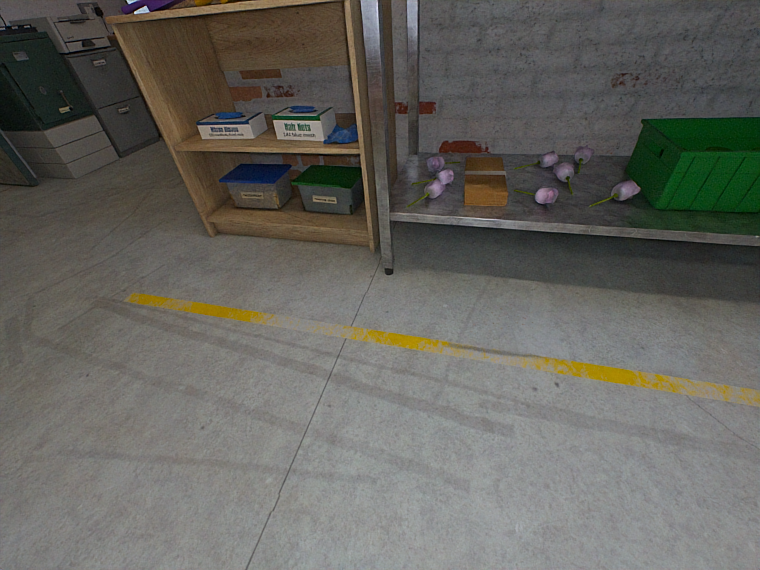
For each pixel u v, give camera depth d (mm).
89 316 1216
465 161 1362
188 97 1357
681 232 890
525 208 1041
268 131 1367
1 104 2079
